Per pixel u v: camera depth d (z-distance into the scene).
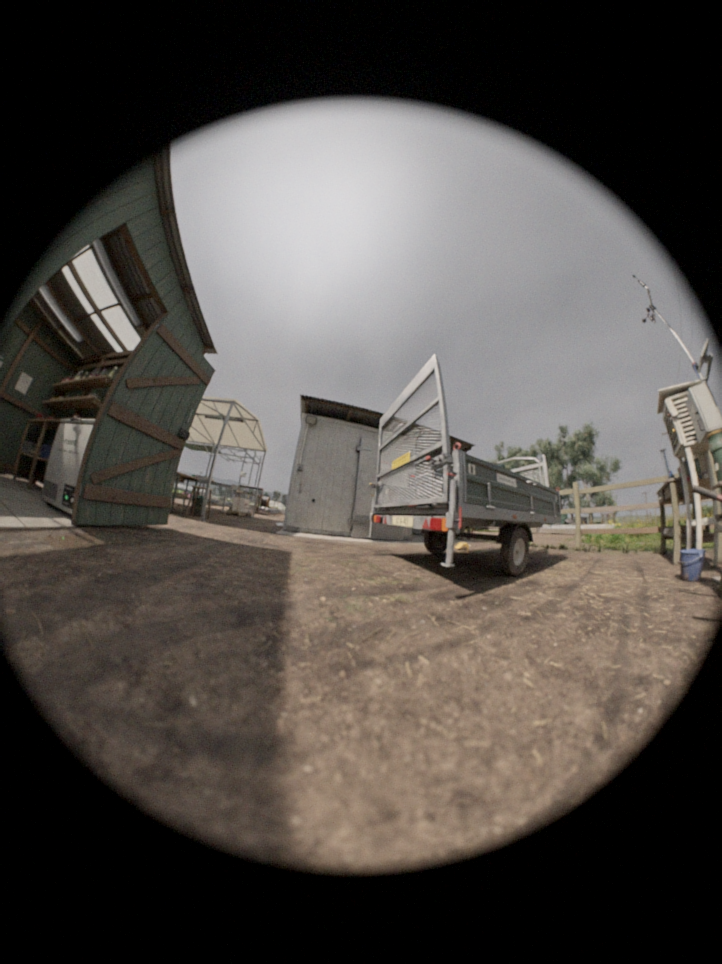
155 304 0.771
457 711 0.182
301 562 1.274
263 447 5.119
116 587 0.291
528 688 0.175
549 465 26.788
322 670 0.317
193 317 1.086
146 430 0.948
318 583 0.901
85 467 0.485
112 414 0.615
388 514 1.768
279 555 1.362
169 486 1.298
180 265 0.544
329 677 0.296
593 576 0.660
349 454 3.422
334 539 2.731
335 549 1.976
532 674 0.209
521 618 0.484
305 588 0.820
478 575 1.154
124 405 0.703
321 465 3.241
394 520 1.555
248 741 0.104
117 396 0.625
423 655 0.383
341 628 0.520
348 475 3.353
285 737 0.130
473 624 0.515
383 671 0.326
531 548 2.350
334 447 3.361
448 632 0.487
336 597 0.769
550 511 1.237
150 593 0.371
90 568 0.267
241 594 0.614
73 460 0.468
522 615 0.502
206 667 0.224
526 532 1.156
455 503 0.842
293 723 0.162
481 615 0.576
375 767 0.090
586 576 0.704
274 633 0.429
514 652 0.313
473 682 0.251
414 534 5.208
